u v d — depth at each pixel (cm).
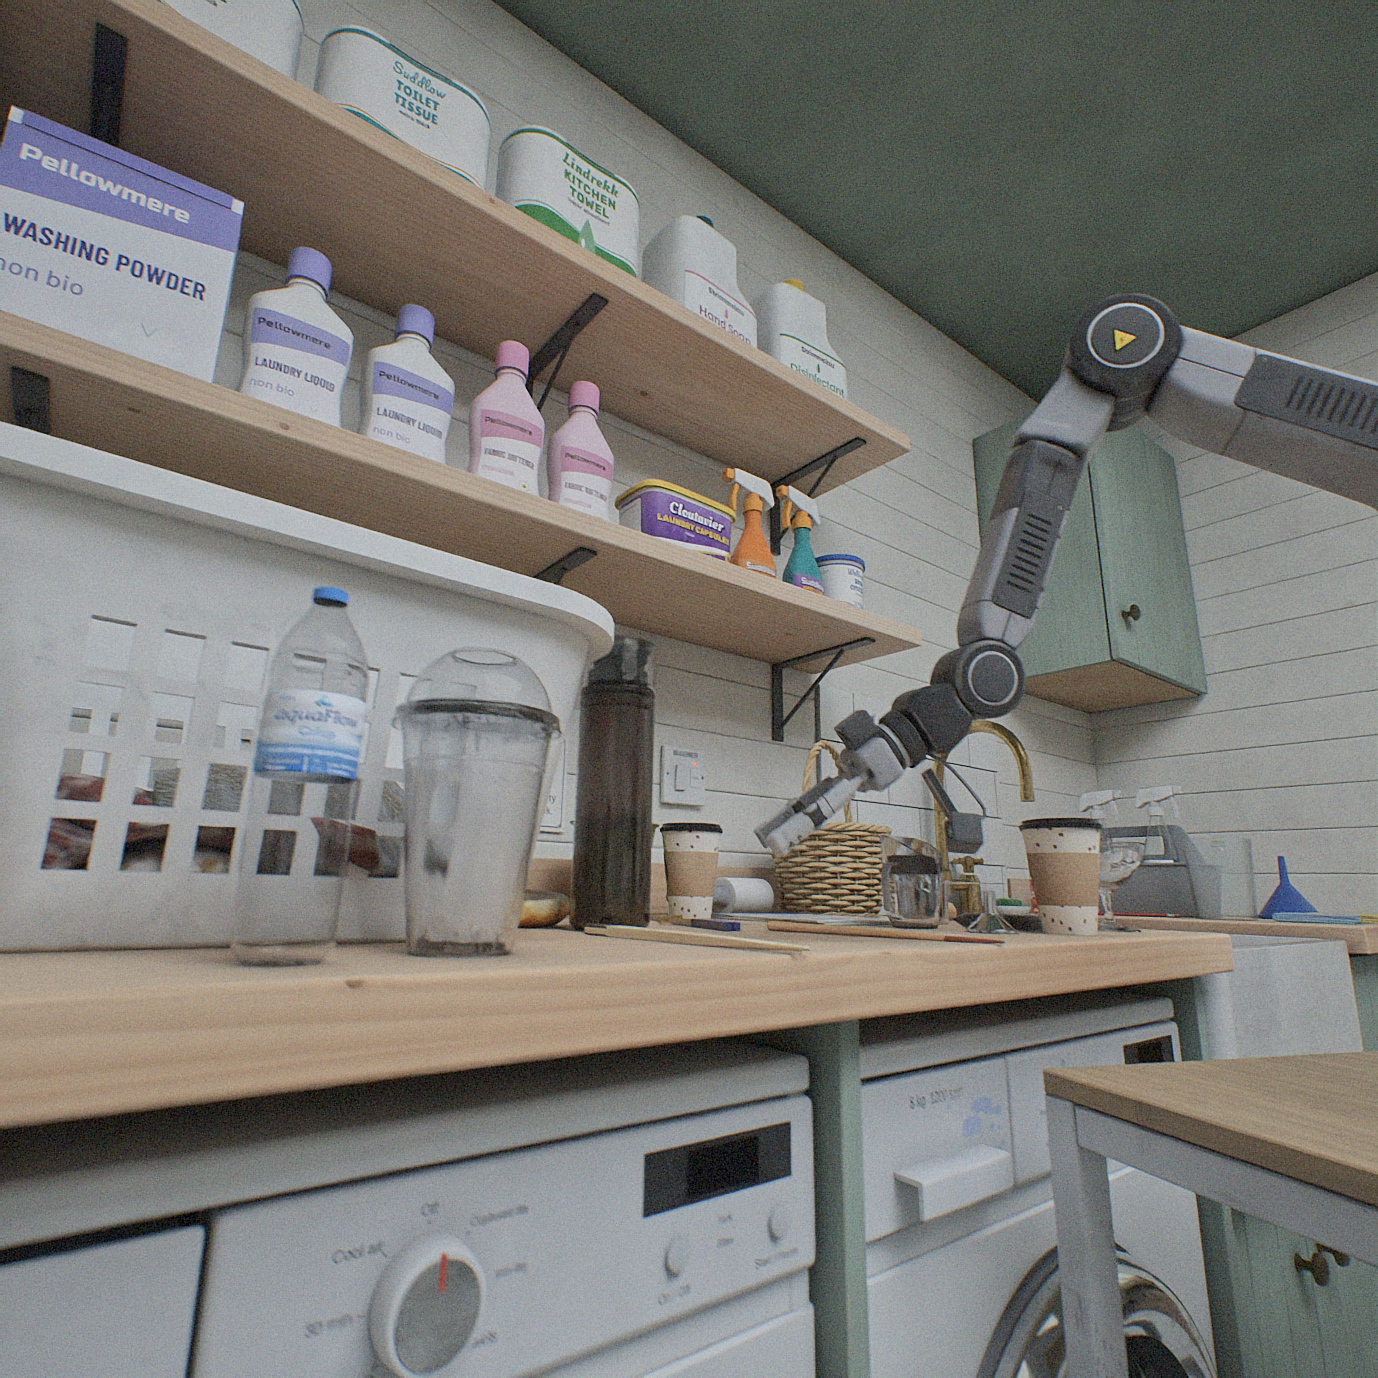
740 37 137.4
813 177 164.1
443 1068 35.3
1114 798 187.8
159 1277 32.1
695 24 135.5
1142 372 62.2
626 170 145.1
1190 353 62.1
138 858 45.0
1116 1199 78.2
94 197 74.6
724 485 146.4
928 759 169.1
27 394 67.3
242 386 83.0
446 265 101.0
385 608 52.4
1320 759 179.3
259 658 77.1
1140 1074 61.6
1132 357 62.5
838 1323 52.0
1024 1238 68.1
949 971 58.8
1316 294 192.8
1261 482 197.4
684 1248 46.6
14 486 40.6
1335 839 174.9
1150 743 208.4
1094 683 189.6
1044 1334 62.7
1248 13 131.9
